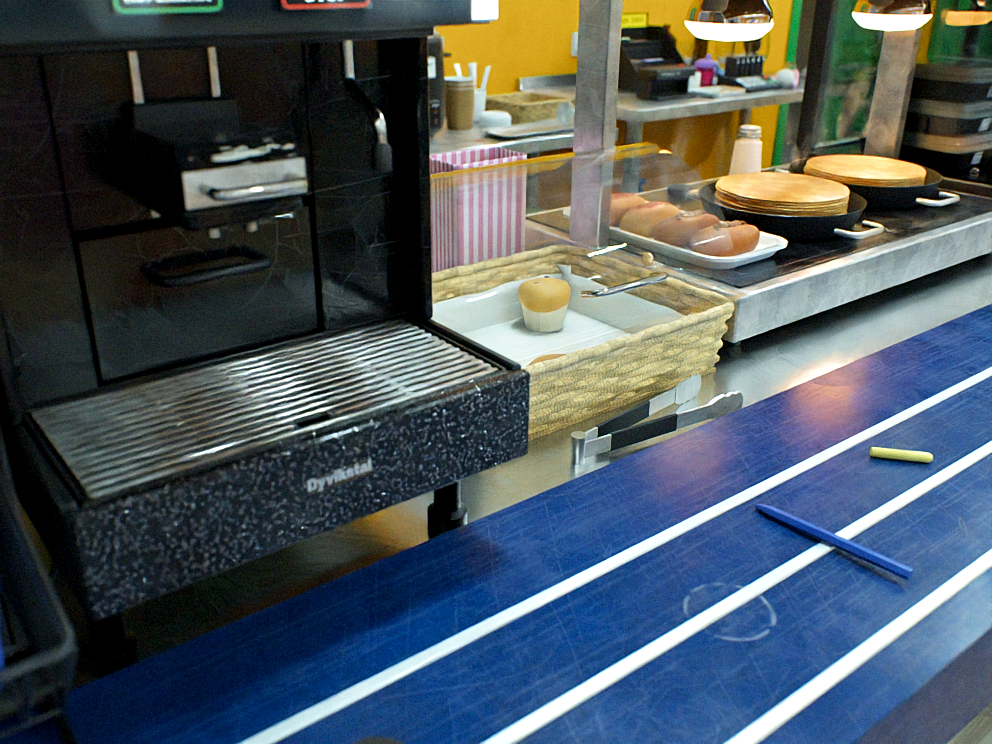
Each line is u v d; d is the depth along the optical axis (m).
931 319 1.306
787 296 1.196
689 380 1.046
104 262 0.646
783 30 4.289
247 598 0.726
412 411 0.650
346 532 0.810
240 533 0.593
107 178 0.627
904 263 1.361
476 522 0.790
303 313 0.759
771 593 0.706
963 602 0.699
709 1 1.296
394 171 0.766
